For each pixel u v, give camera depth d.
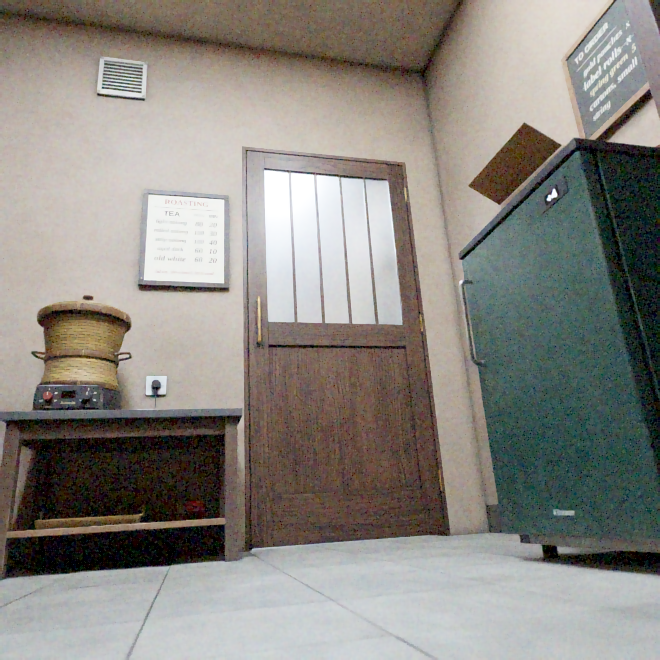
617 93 1.817
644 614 0.663
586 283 1.106
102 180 2.703
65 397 1.913
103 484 2.261
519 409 1.324
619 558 1.243
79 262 2.542
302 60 3.256
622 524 1.000
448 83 3.103
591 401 1.085
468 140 2.858
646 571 1.016
